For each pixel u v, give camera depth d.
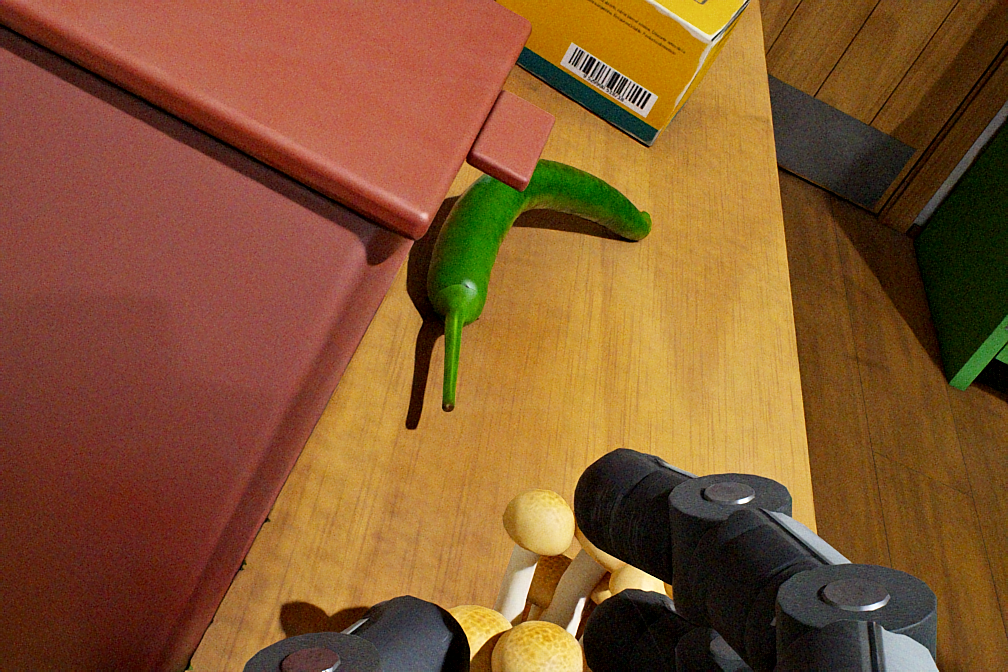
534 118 0.262
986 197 2.863
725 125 0.674
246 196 0.222
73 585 0.274
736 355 0.524
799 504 0.472
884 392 2.553
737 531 0.189
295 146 0.216
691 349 0.514
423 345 0.445
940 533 2.295
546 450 0.434
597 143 0.601
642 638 0.216
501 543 0.395
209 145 0.219
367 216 0.219
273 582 0.349
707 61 0.606
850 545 2.160
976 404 2.676
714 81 0.708
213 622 0.321
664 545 0.202
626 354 0.492
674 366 0.500
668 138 0.636
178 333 0.238
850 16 2.856
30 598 0.278
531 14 0.608
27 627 0.282
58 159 0.225
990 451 2.567
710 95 0.693
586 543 0.292
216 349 0.238
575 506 0.218
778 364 0.533
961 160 3.005
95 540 0.266
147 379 0.244
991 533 2.364
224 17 0.234
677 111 0.637
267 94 0.222
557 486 0.424
